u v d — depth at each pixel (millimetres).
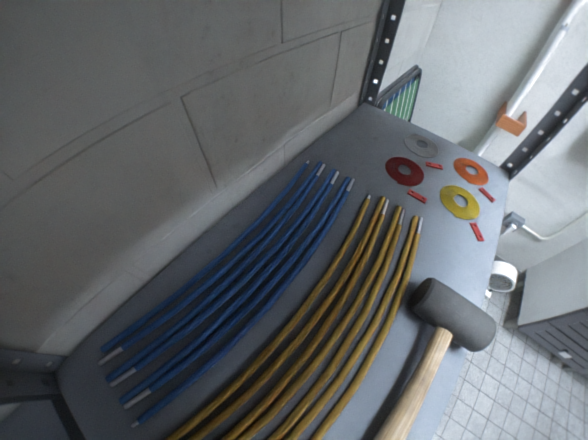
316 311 291
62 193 171
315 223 378
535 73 573
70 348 257
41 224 167
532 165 840
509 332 1082
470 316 239
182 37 182
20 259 162
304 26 289
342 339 278
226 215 384
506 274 1034
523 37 600
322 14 300
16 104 114
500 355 1018
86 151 172
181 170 268
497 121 736
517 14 568
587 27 460
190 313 283
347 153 482
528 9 536
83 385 231
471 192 427
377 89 564
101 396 227
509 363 991
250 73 268
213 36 204
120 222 236
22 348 193
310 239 352
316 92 410
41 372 219
